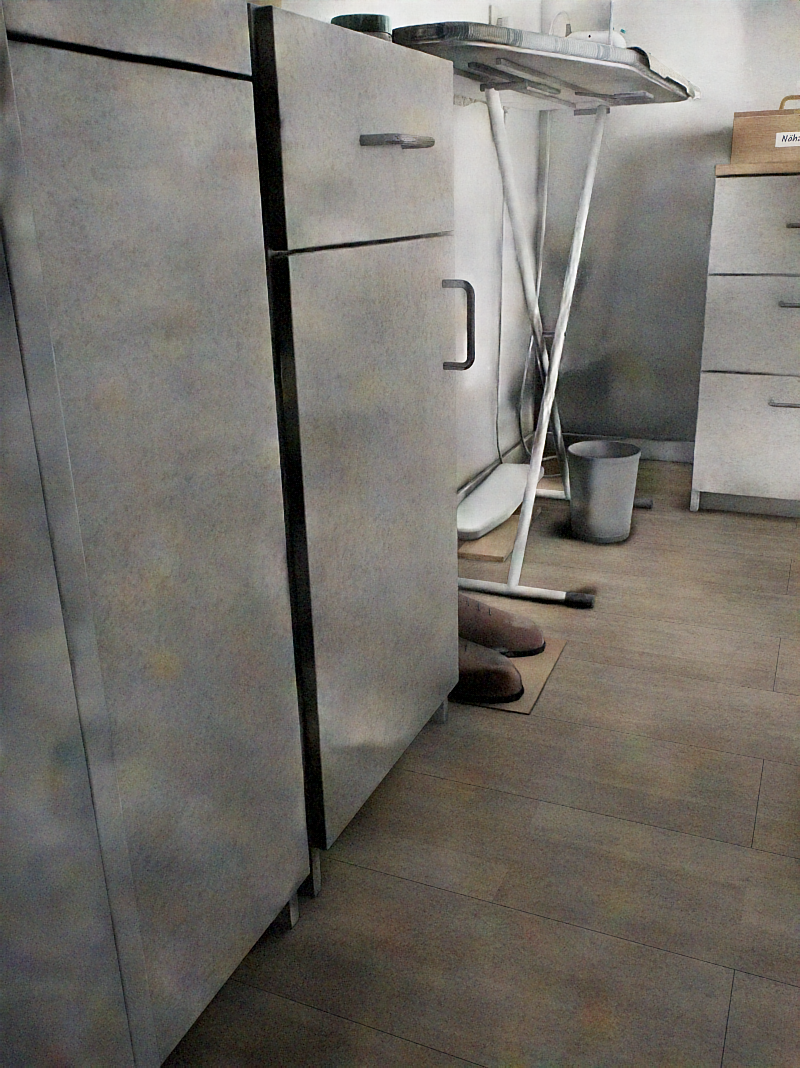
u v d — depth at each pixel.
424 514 1.134
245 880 0.836
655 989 0.885
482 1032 0.845
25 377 0.317
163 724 0.699
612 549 1.973
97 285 0.586
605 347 2.579
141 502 0.648
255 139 0.725
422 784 1.203
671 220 2.411
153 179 0.623
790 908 0.979
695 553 1.938
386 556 1.043
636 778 1.203
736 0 2.205
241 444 0.754
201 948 0.781
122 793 0.664
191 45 0.644
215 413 0.717
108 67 0.575
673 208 2.401
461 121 1.973
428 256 1.059
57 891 0.359
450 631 1.267
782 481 2.072
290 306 0.802
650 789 1.180
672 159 2.366
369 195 0.911
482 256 2.180
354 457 0.943
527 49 1.273
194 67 0.658
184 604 0.707
